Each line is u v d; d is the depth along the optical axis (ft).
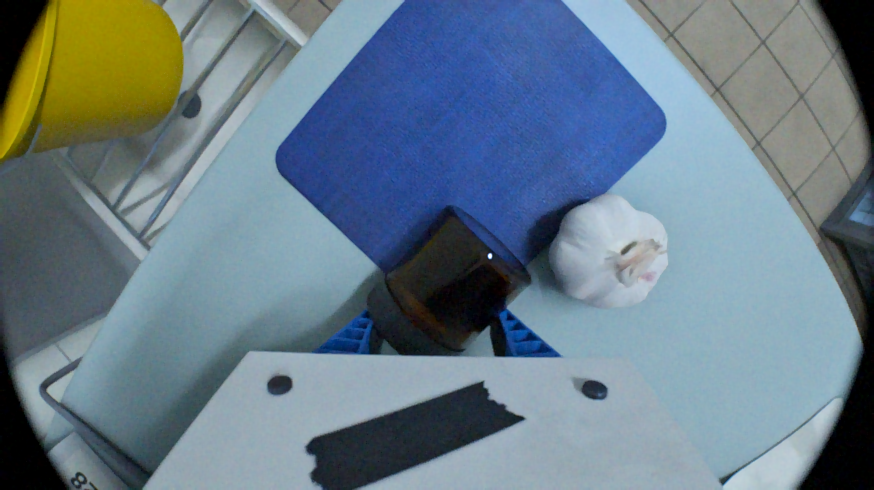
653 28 3.173
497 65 0.577
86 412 0.803
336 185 0.635
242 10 2.427
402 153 0.616
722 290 0.622
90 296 1.658
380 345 0.564
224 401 0.281
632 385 0.303
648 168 0.593
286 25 1.775
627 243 0.488
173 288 0.706
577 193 0.606
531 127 0.592
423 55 0.583
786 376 0.643
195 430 0.250
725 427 0.674
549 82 0.576
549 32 0.561
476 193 0.619
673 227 0.608
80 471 0.759
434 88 0.592
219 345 0.723
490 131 0.598
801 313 0.617
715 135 0.573
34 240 1.583
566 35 0.560
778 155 3.282
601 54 0.561
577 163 0.597
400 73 0.591
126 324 0.735
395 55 0.586
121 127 1.581
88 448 0.820
